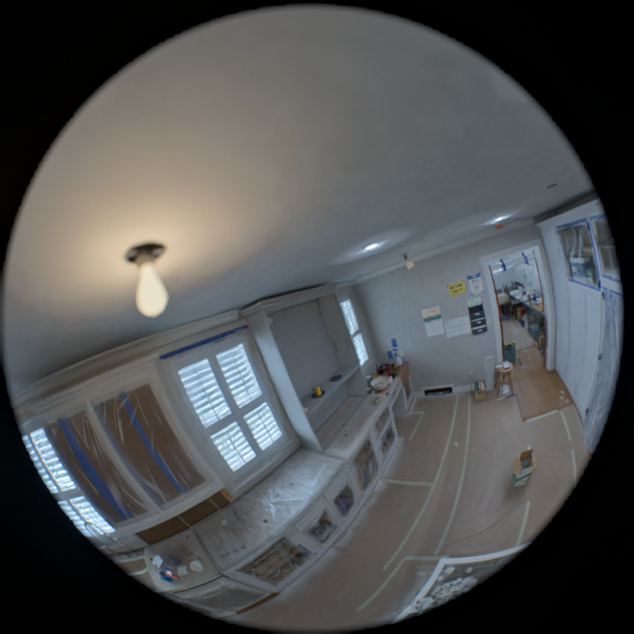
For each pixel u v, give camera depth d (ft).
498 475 2.828
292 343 7.084
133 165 0.343
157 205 0.644
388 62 0.187
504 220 3.914
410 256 8.101
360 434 5.719
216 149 0.524
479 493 2.768
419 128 0.596
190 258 1.383
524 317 9.301
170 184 0.574
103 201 0.368
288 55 0.172
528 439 2.961
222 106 0.326
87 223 0.377
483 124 0.390
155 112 0.197
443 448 5.857
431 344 9.487
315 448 5.639
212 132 0.427
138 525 1.049
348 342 8.184
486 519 1.593
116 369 2.190
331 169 0.947
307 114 0.488
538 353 6.258
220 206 0.940
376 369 11.364
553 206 1.901
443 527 2.406
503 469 2.874
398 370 9.927
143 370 2.705
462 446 5.309
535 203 1.893
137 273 1.096
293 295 6.037
